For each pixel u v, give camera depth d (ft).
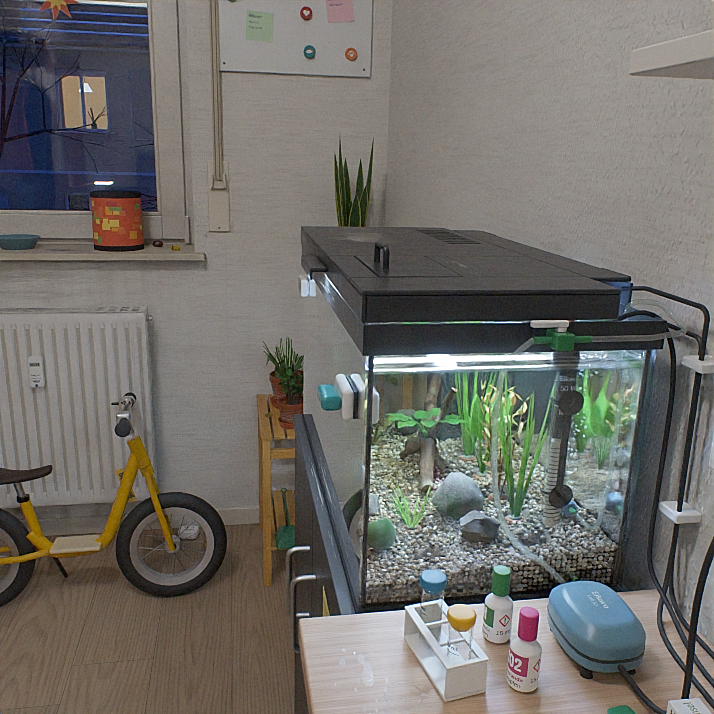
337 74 6.726
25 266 6.774
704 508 2.359
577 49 3.149
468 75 4.594
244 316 7.261
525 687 2.012
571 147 3.225
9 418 6.773
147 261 6.949
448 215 5.086
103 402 6.873
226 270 7.101
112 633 6.035
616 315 2.278
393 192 6.804
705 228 2.323
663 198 2.546
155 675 5.564
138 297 7.031
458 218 4.862
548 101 3.448
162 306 7.095
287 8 6.496
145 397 6.931
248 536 7.622
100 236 6.862
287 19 6.521
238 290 7.177
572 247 3.237
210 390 7.418
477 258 2.874
